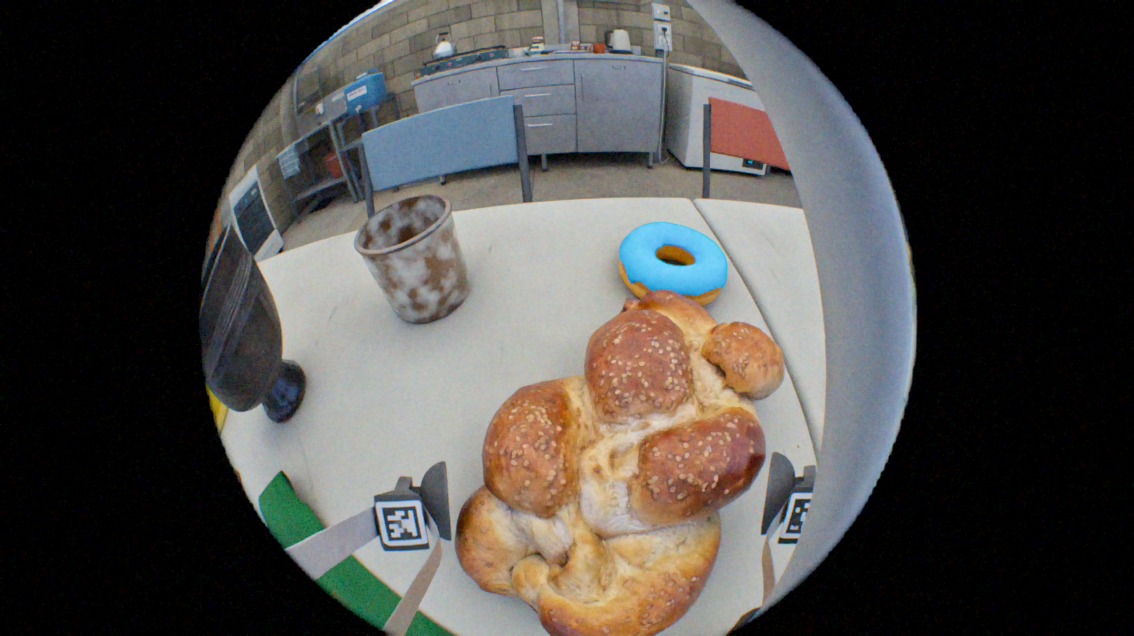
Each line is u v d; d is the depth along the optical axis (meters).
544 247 0.311
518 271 0.289
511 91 1.697
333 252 0.353
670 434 0.112
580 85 1.681
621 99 1.752
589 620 0.075
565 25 1.788
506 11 1.634
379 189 0.674
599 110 1.820
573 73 1.614
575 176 2.114
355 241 0.205
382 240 0.246
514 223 0.346
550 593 0.091
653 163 2.260
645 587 0.084
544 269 0.288
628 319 0.160
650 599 0.079
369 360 0.230
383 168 0.645
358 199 2.331
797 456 0.152
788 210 0.359
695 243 0.257
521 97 1.736
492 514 0.119
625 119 1.865
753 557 0.114
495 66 1.547
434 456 0.177
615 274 0.278
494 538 0.112
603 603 0.084
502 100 0.594
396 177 0.664
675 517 0.096
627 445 0.125
